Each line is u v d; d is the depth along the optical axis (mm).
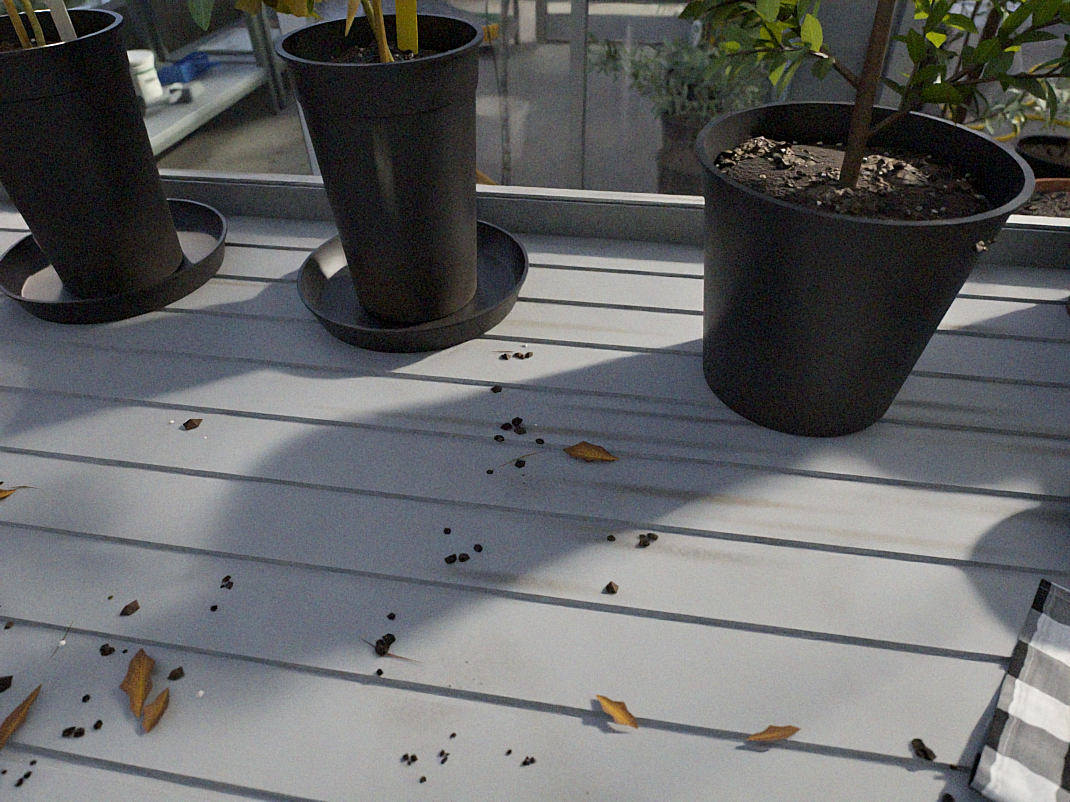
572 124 1604
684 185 2219
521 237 780
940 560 445
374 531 469
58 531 475
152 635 412
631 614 422
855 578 434
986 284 691
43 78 555
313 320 663
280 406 568
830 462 510
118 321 666
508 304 643
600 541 459
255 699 381
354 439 537
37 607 427
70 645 407
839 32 1459
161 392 584
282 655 401
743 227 442
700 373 591
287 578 441
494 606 423
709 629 413
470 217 620
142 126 654
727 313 501
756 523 468
